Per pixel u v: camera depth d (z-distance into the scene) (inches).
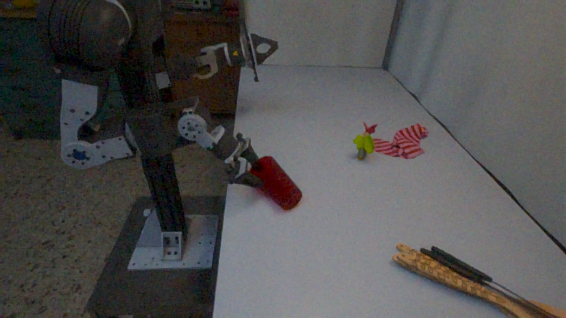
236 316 19.25
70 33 16.90
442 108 41.97
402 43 53.05
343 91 49.33
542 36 26.72
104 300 32.83
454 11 38.79
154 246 38.34
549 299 21.24
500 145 31.91
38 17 16.43
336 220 26.38
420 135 37.88
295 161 33.08
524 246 25.06
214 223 42.03
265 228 25.24
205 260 37.18
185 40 83.66
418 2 47.84
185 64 32.47
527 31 28.19
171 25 81.14
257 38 33.63
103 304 32.47
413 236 25.36
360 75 55.78
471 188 30.89
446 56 40.59
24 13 67.86
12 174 76.22
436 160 34.67
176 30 81.97
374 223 26.32
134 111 22.73
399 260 22.34
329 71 56.61
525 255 24.30
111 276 35.17
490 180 32.15
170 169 32.52
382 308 20.17
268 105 43.77
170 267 36.13
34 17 68.49
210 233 40.58
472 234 25.86
